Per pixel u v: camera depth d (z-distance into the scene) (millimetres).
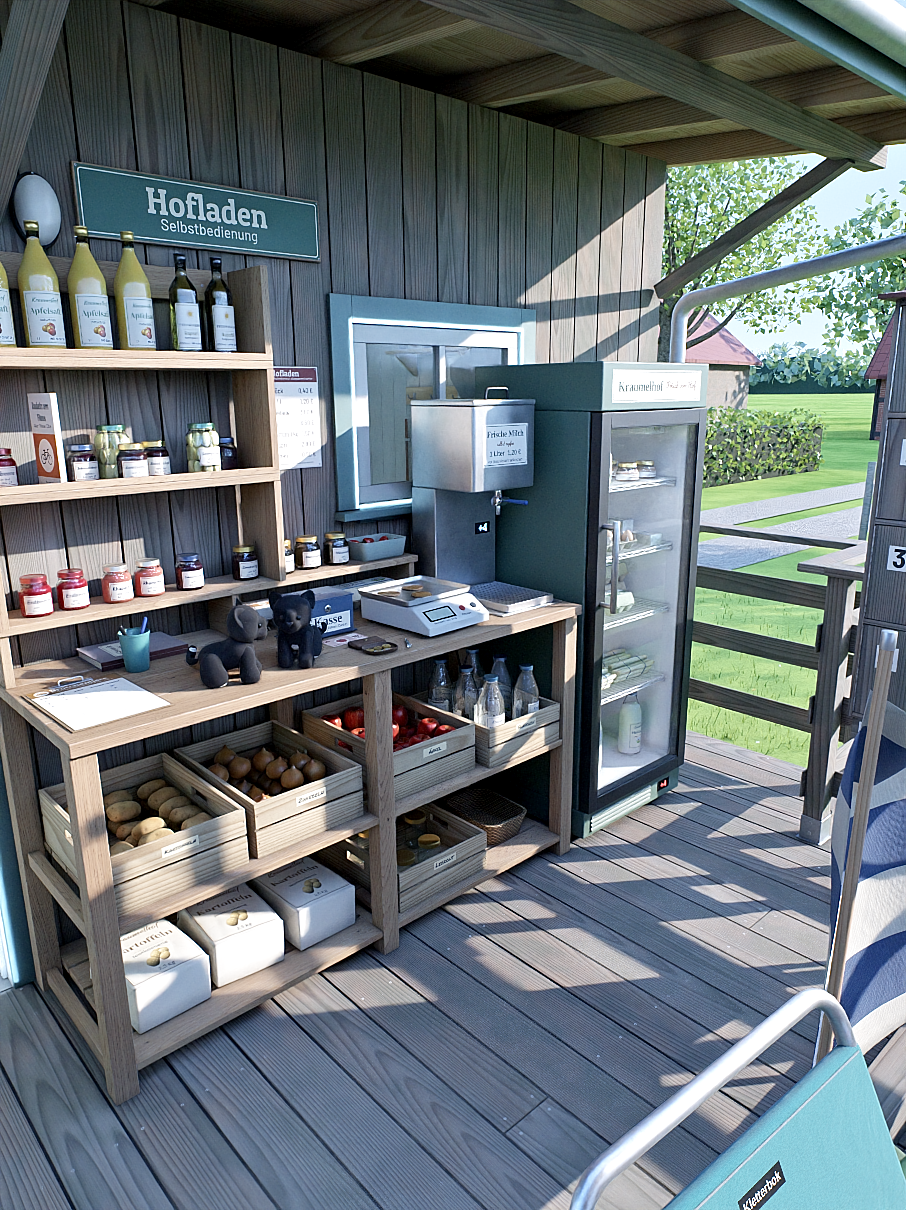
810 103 2627
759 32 2128
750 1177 851
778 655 3582
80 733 1729
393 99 2610
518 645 3041
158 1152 1800
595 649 2784
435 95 2716
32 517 2124
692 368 2874
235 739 2525
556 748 2841
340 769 2349
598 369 2567
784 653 3561
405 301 2760
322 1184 1723
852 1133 950
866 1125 966
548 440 2765
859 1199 928
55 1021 2180
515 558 2974
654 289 3664
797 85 2646
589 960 2391
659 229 3612
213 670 1963
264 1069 2018
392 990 2280
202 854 1997
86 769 1724
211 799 2167
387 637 2383
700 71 2276
